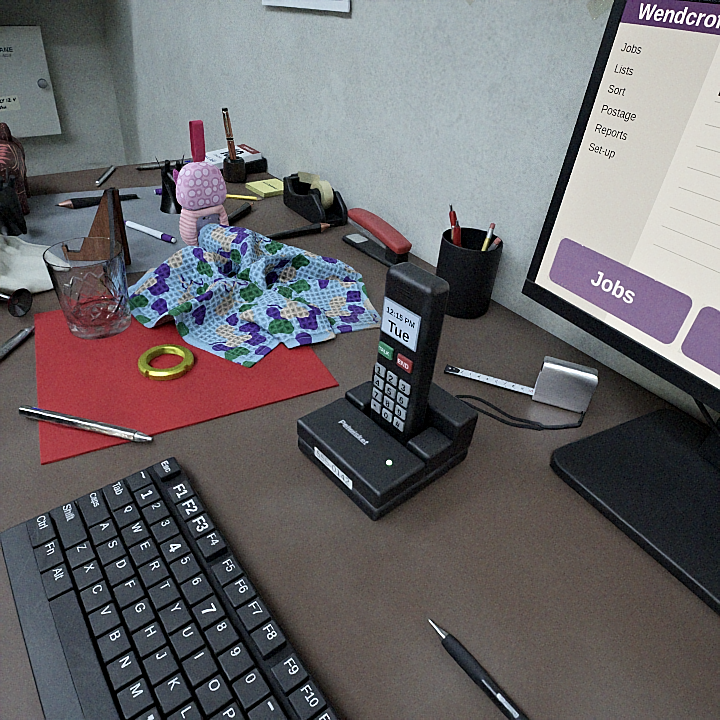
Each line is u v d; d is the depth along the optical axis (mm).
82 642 304
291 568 379
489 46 639
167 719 274
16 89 1788
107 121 2110
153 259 776
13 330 599
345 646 335
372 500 402
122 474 438
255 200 1033
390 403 440
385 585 374
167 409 506
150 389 528
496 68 641
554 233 503
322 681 316
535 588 380
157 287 650
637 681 328
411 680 321
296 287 709
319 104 966
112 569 344
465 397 562
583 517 439
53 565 344
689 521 425
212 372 560
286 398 535
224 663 300
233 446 476
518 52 609
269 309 618
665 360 434
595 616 365
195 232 773
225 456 465
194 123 706
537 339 676
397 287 385
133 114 1949
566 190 482
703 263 394
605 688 323
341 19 844
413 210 846
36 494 412
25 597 332
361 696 311
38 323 611
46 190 1002
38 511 399
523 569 393
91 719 271
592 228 468
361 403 473
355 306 704
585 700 317
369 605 360
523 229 683
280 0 945
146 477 409
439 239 817
